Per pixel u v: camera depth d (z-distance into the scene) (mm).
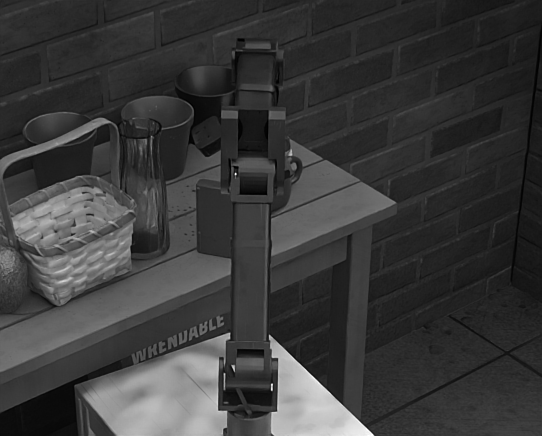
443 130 3269
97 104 2647
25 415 2901
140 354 2622
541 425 3288
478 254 3570
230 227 2360
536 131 3442
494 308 3624
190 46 2717
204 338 2702
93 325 2252
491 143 3393
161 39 2668
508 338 3531
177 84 2641
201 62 2752
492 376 3420
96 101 2643
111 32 2590
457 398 3358
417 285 3480
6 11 2441
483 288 3650
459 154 3343
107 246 2268
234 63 2270
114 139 2283
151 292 2320
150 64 2680
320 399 2261
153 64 2684
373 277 3364
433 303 3553
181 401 2253
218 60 2771
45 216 2344
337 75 2984
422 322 3557
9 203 2517
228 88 2686
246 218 2099
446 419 3301
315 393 2272
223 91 2694
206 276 2355
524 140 3464
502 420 3300
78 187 2363
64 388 2933
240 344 2109
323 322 3330
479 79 3264
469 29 3163
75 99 2612
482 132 3357
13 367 2174
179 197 2536
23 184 2565
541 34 3335
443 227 3433
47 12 2488
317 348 3359
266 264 2105
